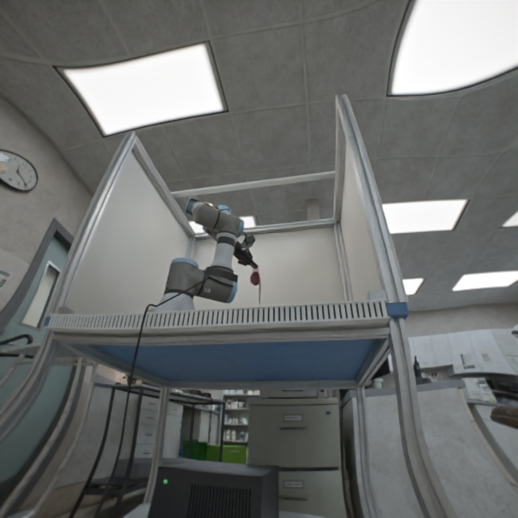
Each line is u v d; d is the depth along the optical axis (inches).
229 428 194.59
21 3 68.85
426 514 18.51
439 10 65.29
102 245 44.52
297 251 70.76
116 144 97.20
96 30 68.23
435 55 70.73
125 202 51.37
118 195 49.41
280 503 47.22
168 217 67.36
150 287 57.47
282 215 127.86
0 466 84.44
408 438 19.73
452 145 92.61
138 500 82.65
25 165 84.35
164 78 77.93
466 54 71.56
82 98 81.76
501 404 155.27
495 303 207.81
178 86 80.46
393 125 88.85
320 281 65.13
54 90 80.04
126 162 52.17
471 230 132.44
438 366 183.65
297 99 83.54
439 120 85.04
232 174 109.01
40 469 88.24
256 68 75.63
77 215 109.50
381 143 95.25
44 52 73.67
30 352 68.22
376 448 50.27
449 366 185.98
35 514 50.18
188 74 77.29
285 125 91.17
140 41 68.69
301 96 82.66
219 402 111.74
